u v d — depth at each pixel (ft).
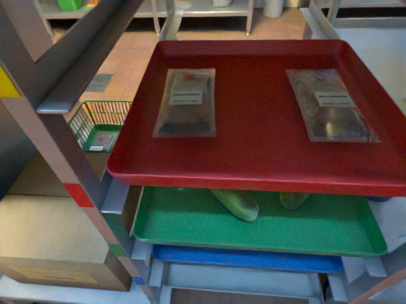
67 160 0.644
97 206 0.811
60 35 6.765
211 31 6.533
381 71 1.702
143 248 1.164
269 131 1.052
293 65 1.414
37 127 0.554
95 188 0.795
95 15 0.773
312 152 0.962
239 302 2.301
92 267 1.493
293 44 1.444
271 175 0.895
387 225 2.115
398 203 2.251
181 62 1.492
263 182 0.781
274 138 1.022
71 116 2.885
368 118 1.082
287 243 1.146
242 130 1.063
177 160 0.962
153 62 1.385
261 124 1.084
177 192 1.361
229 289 1.775
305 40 1.427
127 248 1.095
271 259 1.504
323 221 1.212
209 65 1.453
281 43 1.447
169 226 1.227
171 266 1.902
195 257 1.530
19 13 2.108
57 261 1.476
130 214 1.848
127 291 1.844
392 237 2.044
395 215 2.174
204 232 1.198
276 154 0.962
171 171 0.926
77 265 1.489
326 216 1.229
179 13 2.081
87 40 0.729
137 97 1.132
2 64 0.447
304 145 0.988
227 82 1.322
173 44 1.503
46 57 0.558
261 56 1.490
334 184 0.756
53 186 1.817
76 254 1.470
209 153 0.980
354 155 0.943
